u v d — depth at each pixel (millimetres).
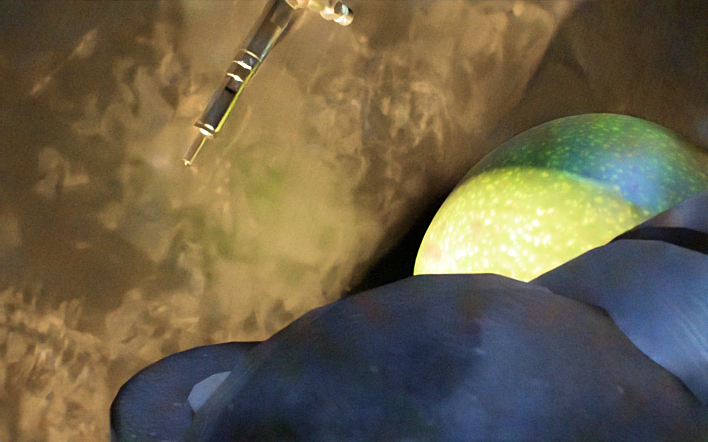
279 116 284
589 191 273
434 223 293
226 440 73
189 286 278
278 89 283
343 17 283
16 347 257
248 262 286
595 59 340
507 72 322
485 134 321
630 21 345
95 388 269
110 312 268
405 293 77
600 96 343
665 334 76
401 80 303
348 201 299
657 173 277
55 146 254
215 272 281
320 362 73
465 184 289
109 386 270
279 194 288
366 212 303
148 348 274
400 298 77
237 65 270
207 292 281
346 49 292
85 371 266
